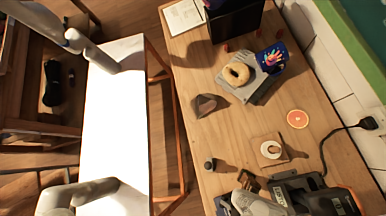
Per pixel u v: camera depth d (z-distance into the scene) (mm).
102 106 988
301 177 531
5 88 989
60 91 1803
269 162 591
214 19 646
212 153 656
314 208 404
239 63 659
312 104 632
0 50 963
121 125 924
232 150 644
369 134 471
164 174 1513
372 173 549
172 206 1028
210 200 610
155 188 1494
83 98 1709
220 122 685
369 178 533
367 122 443
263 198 264
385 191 520
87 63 1840
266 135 620
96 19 2217
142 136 879
